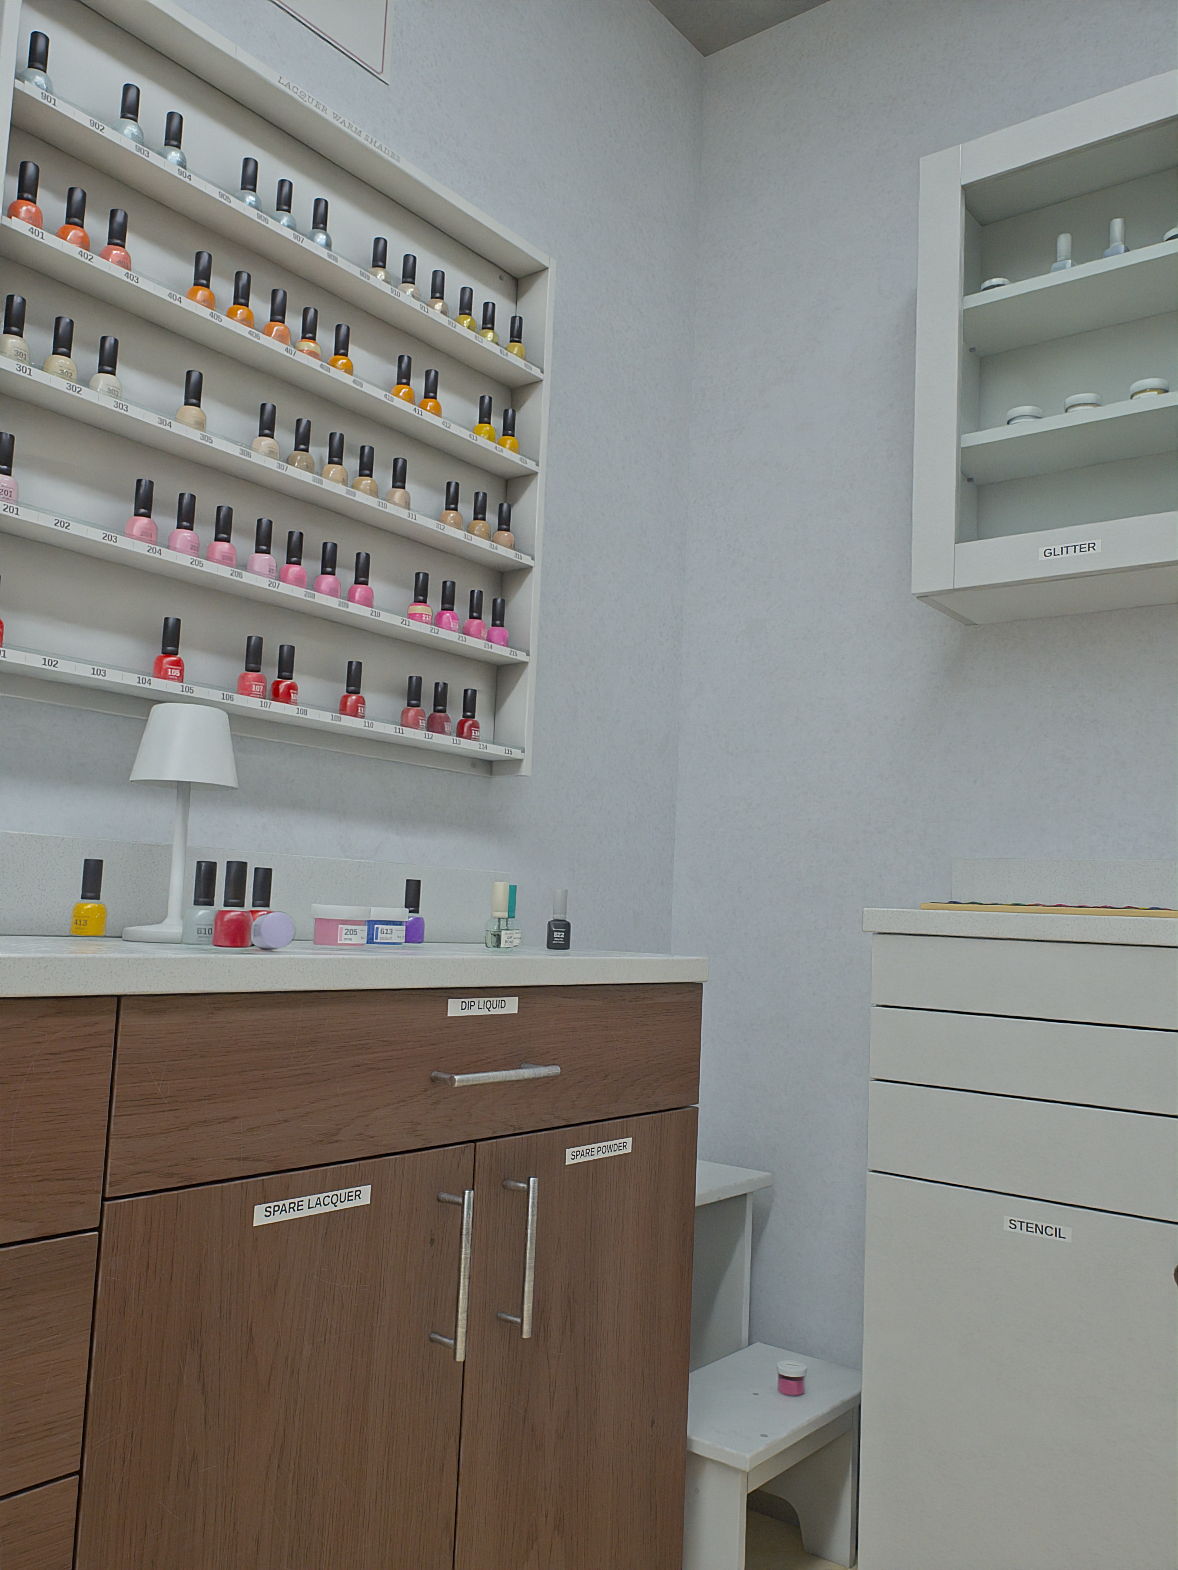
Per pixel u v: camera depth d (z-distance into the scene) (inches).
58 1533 35.47
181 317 53.10
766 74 86.25
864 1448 59.98
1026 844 69.87
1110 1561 52.95
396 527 63.27
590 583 77.85
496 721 69.79
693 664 84.87
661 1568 57.88
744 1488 60.64
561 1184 53.01
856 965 75.35
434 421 63.47
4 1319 34.43
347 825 62.13
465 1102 48.64
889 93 80.18
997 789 71.20
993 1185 57.55
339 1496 43.34
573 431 76.91
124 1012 37.47
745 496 83.71
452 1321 47.80
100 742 51.93
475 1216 48.92
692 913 82.85
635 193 82.65
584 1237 54.11
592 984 55.70
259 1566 40.71
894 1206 60.31
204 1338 39.32
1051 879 68.14
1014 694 71.17
